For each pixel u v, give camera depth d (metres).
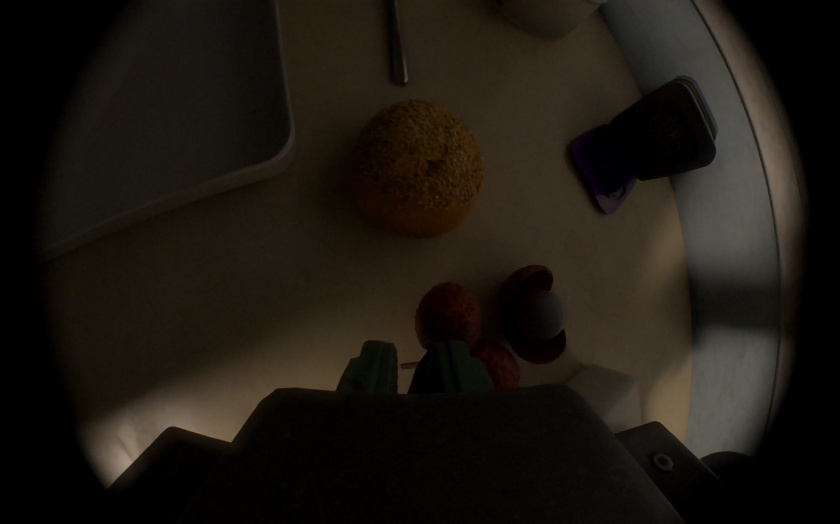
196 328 0.111
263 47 0.125
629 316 0.188
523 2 0.156
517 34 0.180
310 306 0.128
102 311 0.095
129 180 0.101
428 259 0.146
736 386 0.169
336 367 0.129
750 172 0.143
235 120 0.120
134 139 0.103
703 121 0.119
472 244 0.153
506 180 0.162
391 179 0.111
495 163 0.161
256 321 0.121
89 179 0.093
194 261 0.114
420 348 0.141
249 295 0.121
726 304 0.184
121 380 0.094
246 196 0.123
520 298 0.139
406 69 0.146
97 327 0.093
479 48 0.167
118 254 0.100
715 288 0.196
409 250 0.143
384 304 0.138
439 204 0.117
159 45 0.106
